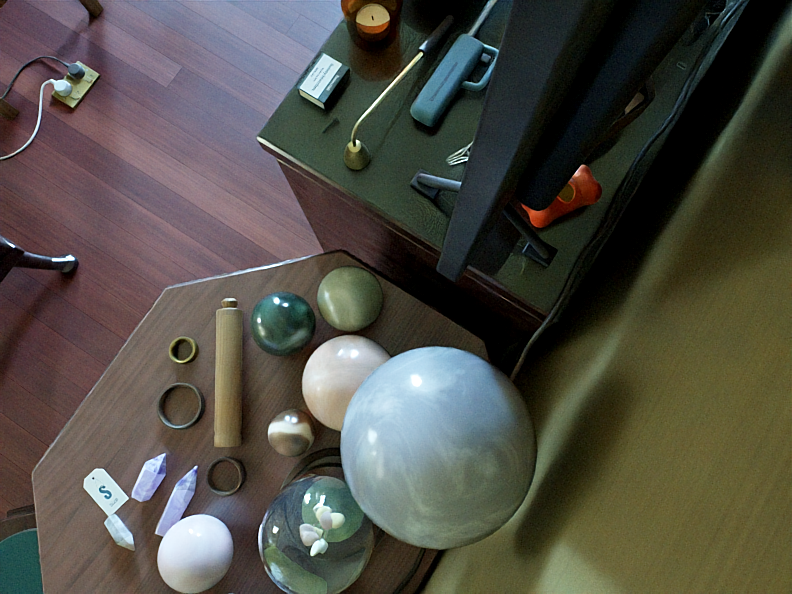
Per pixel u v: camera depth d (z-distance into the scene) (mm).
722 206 488
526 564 427
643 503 318
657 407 374
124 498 700
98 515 697
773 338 293
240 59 1508
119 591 681
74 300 1393
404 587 675
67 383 1357
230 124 1475
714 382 323
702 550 247
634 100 587
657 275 546
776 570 203
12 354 1370
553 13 163
